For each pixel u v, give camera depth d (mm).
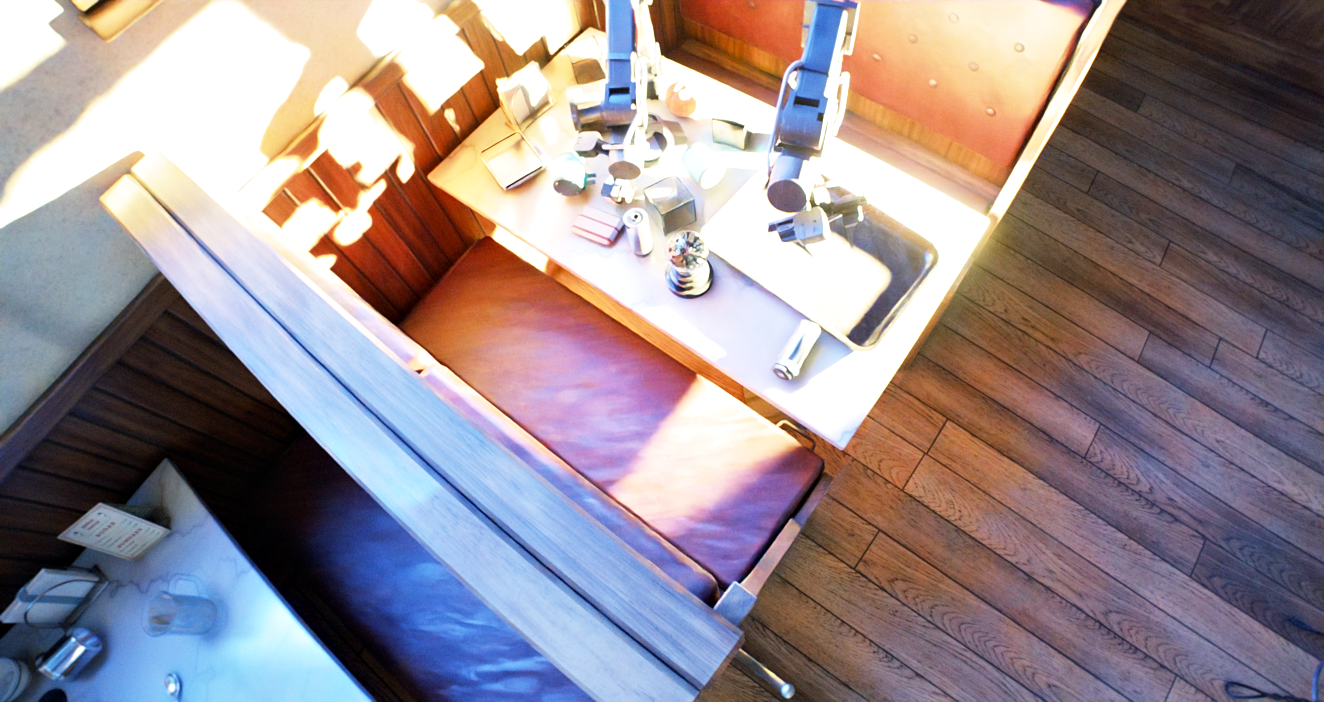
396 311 1681
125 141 902
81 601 1136
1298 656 1496
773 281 1268
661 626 578
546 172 1439
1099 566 1655
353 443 680
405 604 1358
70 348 994
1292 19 2090
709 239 1308
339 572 1399
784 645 1679
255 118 1067
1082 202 2127
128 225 859
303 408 704
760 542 1341
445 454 665
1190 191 2104
